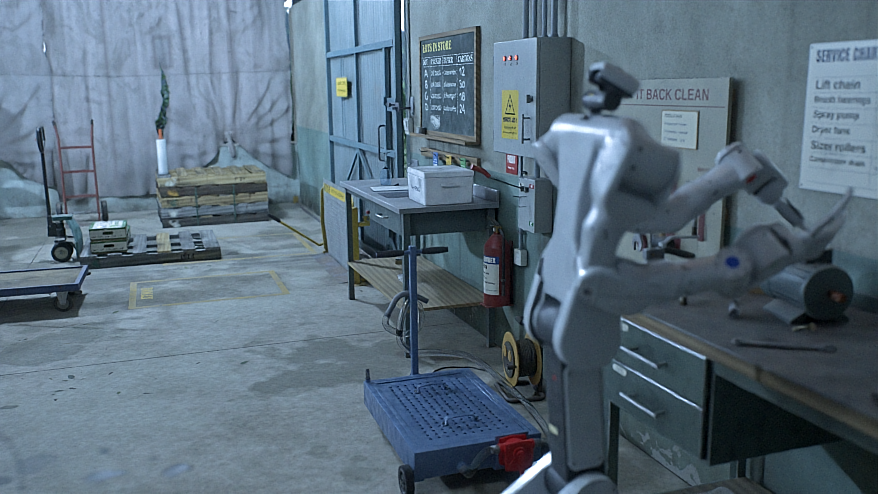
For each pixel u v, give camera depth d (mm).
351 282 5932
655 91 3098
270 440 3592
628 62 3326
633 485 3150
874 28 2202
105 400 4082
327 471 3295
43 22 9625
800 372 1810
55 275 5976
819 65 2378
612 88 1787
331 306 5784
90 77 9954
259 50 10505
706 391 2075
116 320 5500
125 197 10372
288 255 7574
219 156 10671
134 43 10016
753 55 2643
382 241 7036
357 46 7109
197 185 9636
